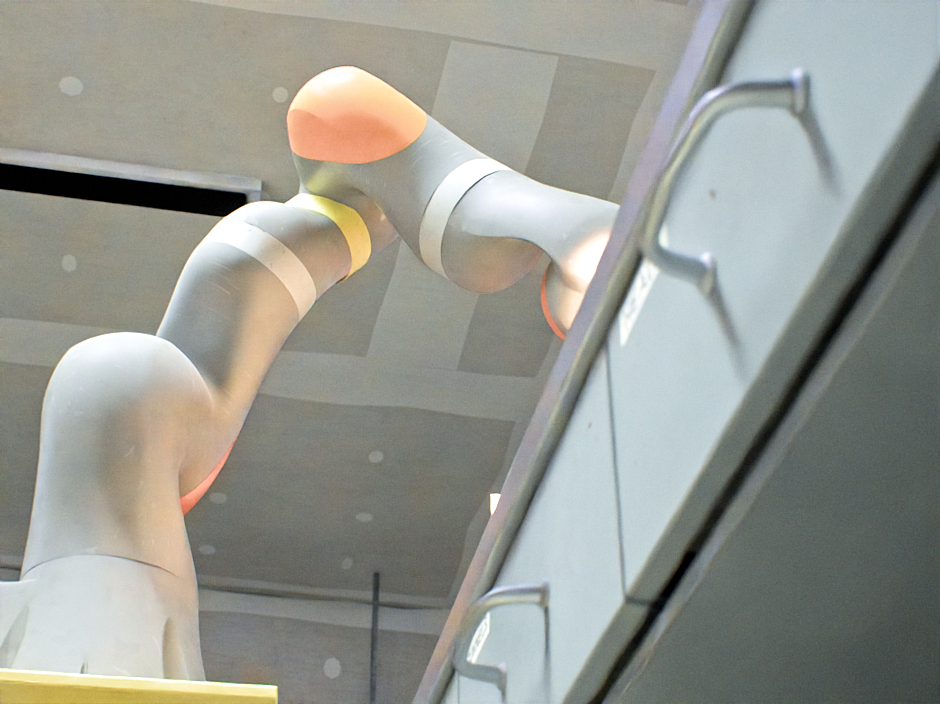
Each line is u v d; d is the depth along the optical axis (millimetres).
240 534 4577
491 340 3862
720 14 807
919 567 824
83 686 1312
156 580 1482
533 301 3744
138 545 1490
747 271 754
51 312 3767
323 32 3085
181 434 1581
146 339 1613
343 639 4811
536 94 3218
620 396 951
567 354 1054
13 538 4595
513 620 1167
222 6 3030
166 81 3183
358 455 4255
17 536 4586
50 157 3331
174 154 3349
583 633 970
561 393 1062
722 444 768
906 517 785
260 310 1698
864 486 761
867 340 671
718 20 810
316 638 4795
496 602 1075
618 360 965
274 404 4068
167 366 1595
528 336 3850
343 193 1813
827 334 726
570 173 3402
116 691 1317
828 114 675
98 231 3540
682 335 844
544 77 3182
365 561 4701
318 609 4853
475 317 3791
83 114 3253
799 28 721
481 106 3244
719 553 811
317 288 1756
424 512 4484
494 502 1493
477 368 3951
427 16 3054
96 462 1517
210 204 3388
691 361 824
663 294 888
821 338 728
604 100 3233
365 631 4842
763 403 741
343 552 4659
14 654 1429
